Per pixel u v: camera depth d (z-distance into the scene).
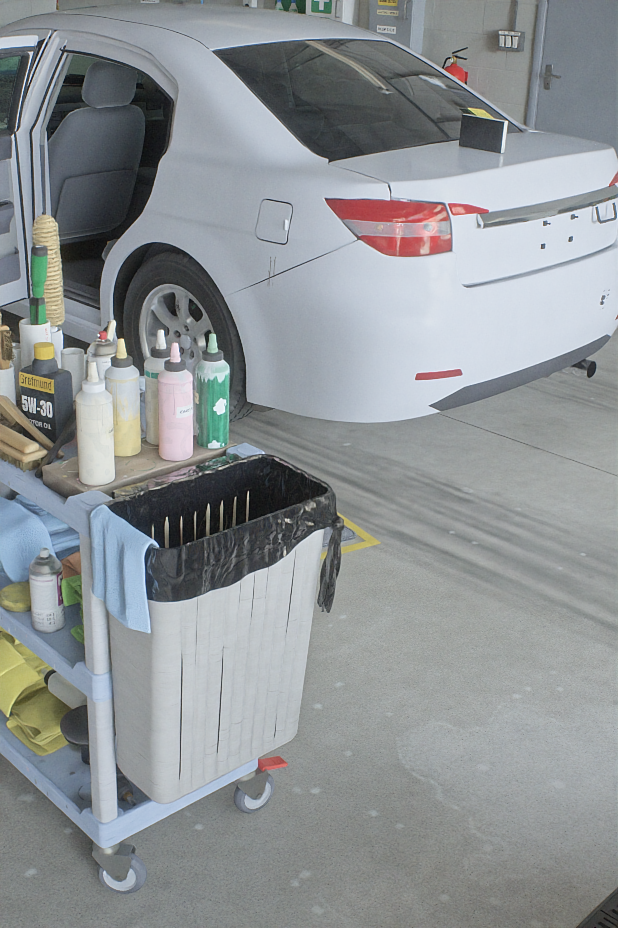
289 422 4.784
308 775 2.777
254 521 2.032
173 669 2.049
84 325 5.005
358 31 5.202
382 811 2.672
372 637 3.335
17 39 4.592
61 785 2.484
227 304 4.260
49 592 2.353
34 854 2.511
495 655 3.272
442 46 8.082
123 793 2.425
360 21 8.502
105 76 5.112
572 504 4.172
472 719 2.999
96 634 2.158
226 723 2.208
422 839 2.593
